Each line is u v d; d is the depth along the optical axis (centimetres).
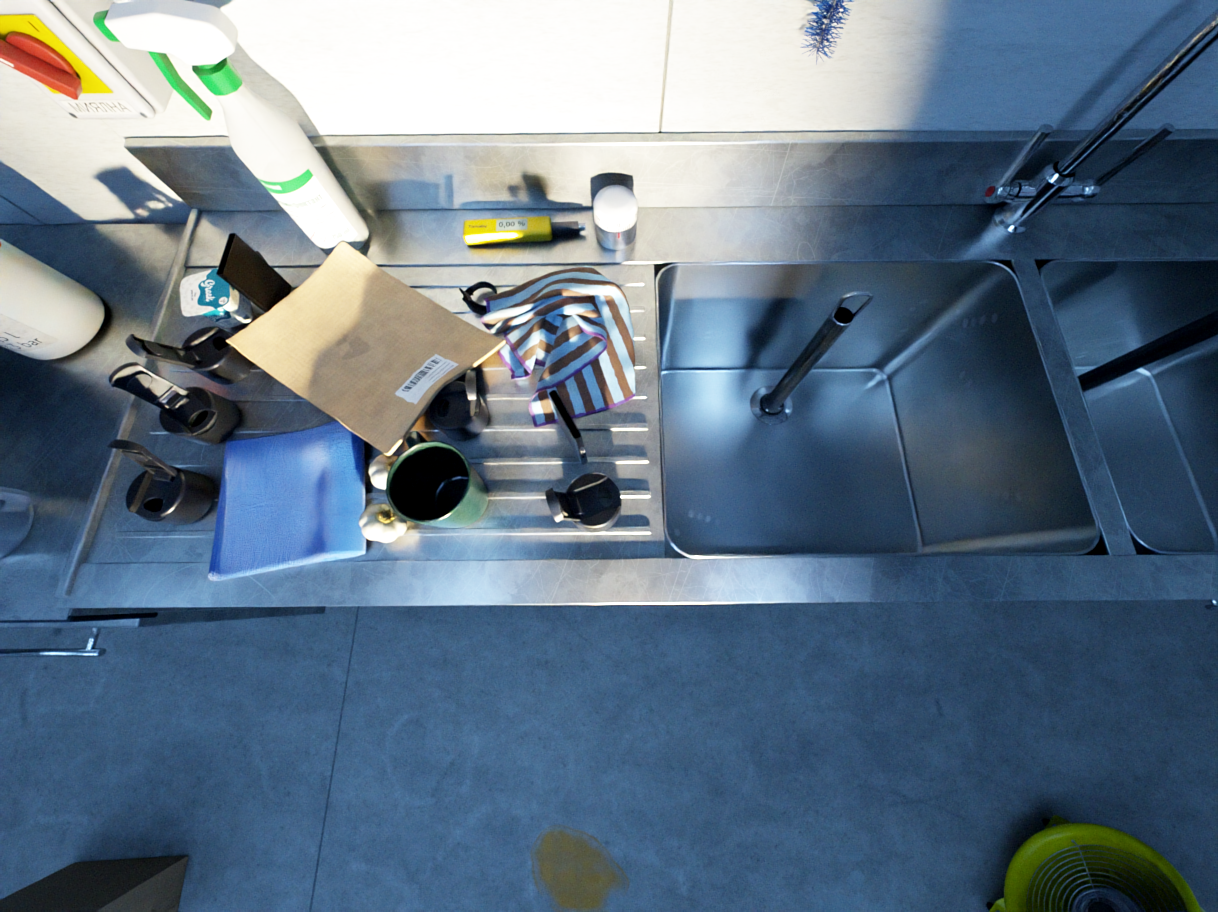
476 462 53.9
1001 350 63.9
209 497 52.2
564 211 65.3
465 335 58.4
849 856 113.2
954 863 112.8
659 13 44.9
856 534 80.9
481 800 117.1
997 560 50.2
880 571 49.9
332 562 50.4
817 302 70.7
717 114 54.5
